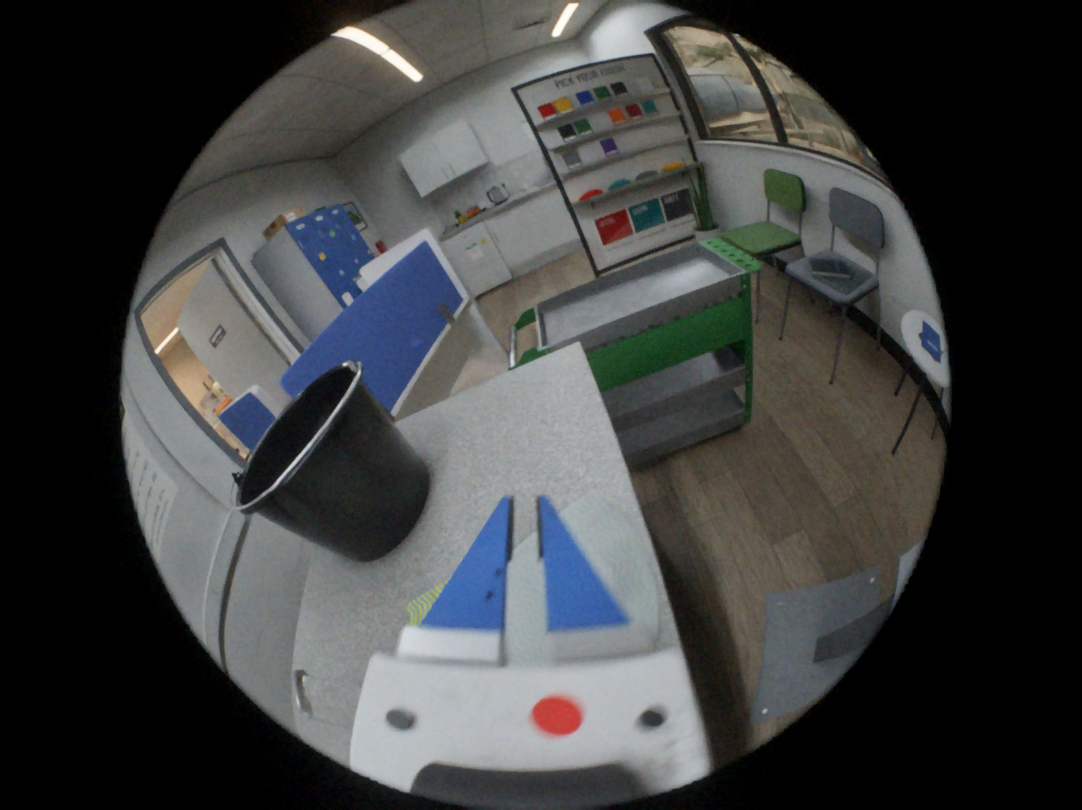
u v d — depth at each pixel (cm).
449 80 267.7
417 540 47.8
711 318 94.0
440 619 8.5
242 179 158.4
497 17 135.6
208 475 110.1
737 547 100.3
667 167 221.3
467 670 5.8
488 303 375.9
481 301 392.0
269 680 78.5
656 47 150.6
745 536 101.5
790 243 139.4
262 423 84.4
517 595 34.5
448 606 9.0
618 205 252.9
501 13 128.4
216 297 160.4
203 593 75.0
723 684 67.7
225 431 375.3
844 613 58.4
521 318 126.4
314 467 35.5
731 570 95.6
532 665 27.2
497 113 308.2
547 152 221.0
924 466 64.0
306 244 180.8
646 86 180.8
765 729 41.9
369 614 40.3
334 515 39.1
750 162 160.7
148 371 79.9
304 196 245.8
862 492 83.6
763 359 152.8
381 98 222.7
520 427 56.7
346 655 35.5
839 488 91.3
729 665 71.8
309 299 199.2
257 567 117.2
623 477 41.3
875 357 113.4
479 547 11.6
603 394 142.1
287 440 54.0
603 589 9.6
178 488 87.7
